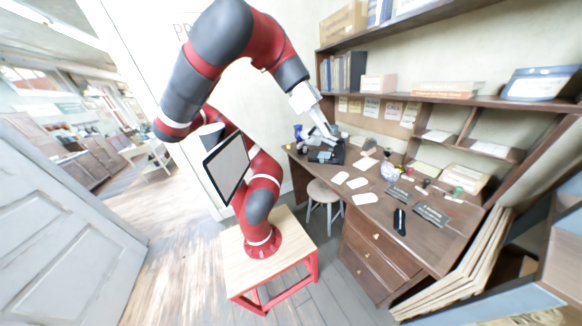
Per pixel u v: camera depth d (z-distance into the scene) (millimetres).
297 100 320
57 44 2413
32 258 585
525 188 451
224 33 189
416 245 406
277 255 639
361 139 1035
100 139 3156
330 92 1025
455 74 526
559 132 283
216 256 1207
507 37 381
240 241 722
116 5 612
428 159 749
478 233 431
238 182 473
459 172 558
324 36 867
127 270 1024
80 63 3396
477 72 469
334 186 712
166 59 807
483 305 315
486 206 455
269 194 496
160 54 782
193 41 197
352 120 1165
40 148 2100
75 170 2325
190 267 1133
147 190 2358
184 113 312
